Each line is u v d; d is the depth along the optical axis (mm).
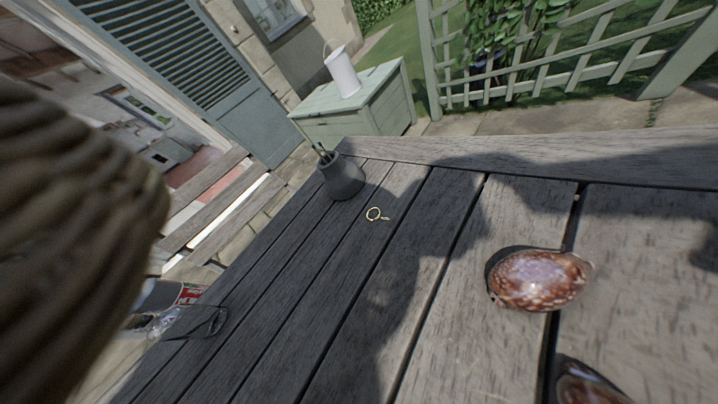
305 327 226
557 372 133
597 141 209
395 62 1318
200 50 1903
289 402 190
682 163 173
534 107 1187
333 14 4502
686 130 187
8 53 4423
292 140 2708
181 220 2288
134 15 1642
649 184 173
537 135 243
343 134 1593
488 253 186
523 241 180
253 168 715
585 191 187
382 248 245
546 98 1183
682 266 141
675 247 147
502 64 1225
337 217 324
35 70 4664
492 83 1308
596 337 135
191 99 1908
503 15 934
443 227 223
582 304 144
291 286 276
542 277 136
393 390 166
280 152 2625
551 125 1058
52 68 4766
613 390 116
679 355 124
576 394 114
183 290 850
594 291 146
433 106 1468
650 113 900
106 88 6508
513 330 149
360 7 6474
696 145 178
